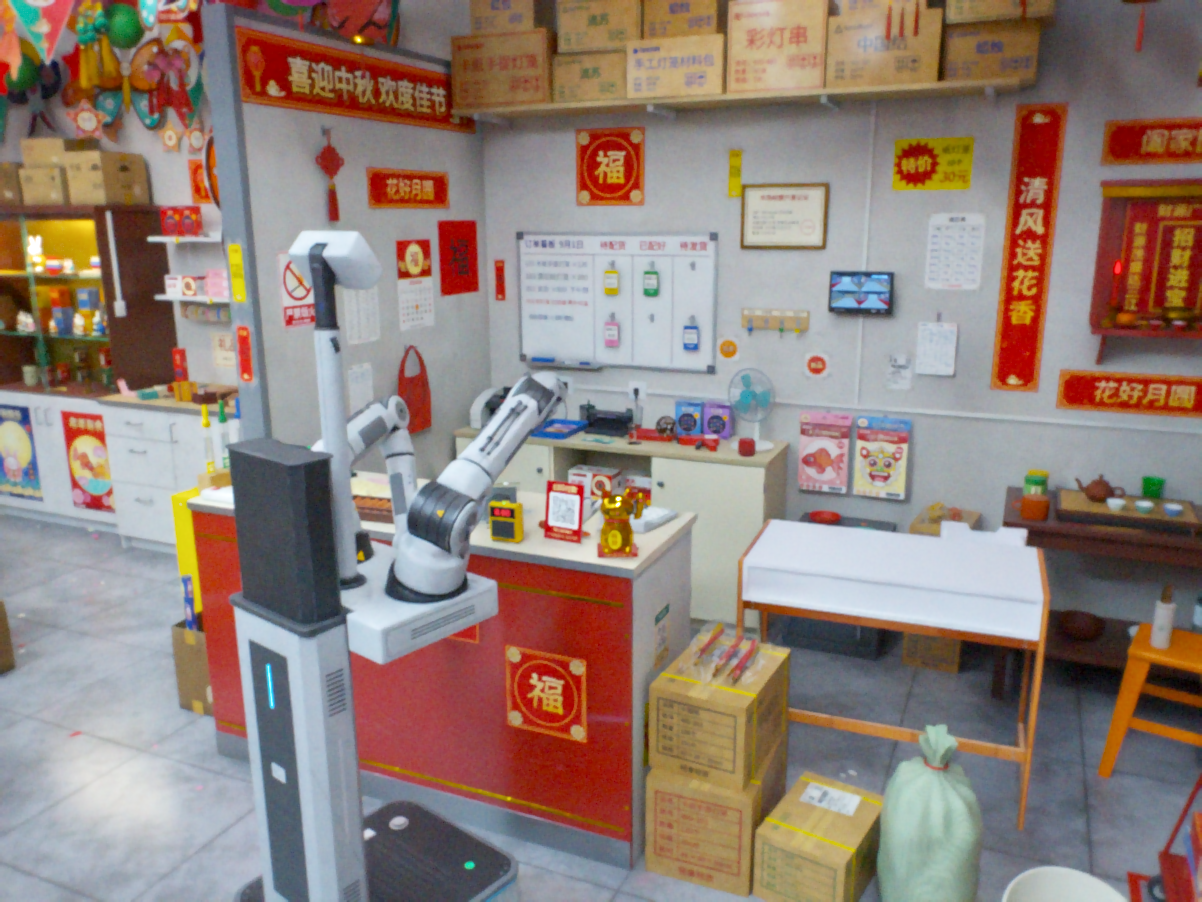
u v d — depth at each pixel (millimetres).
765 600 3033
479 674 2796
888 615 2900
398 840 2455
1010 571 2929
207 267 5470
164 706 3664
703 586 4206
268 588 1958
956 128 3762
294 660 1915
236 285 3336
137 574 5017
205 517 3108
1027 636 2766
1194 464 3690
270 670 1981
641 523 2749
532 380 2238
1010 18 3368
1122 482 3806
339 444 2008
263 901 2214
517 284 4694
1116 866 2742
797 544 3177
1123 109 3526
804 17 3637
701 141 4176
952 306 3914
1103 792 3092
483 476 2021
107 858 2798
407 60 4002
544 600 2646
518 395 2209
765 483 4002
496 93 4168
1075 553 3936
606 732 2661
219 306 5499
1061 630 3769
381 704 2979
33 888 2674
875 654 3997
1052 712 3587
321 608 1911
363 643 1915
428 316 4312
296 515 1849
